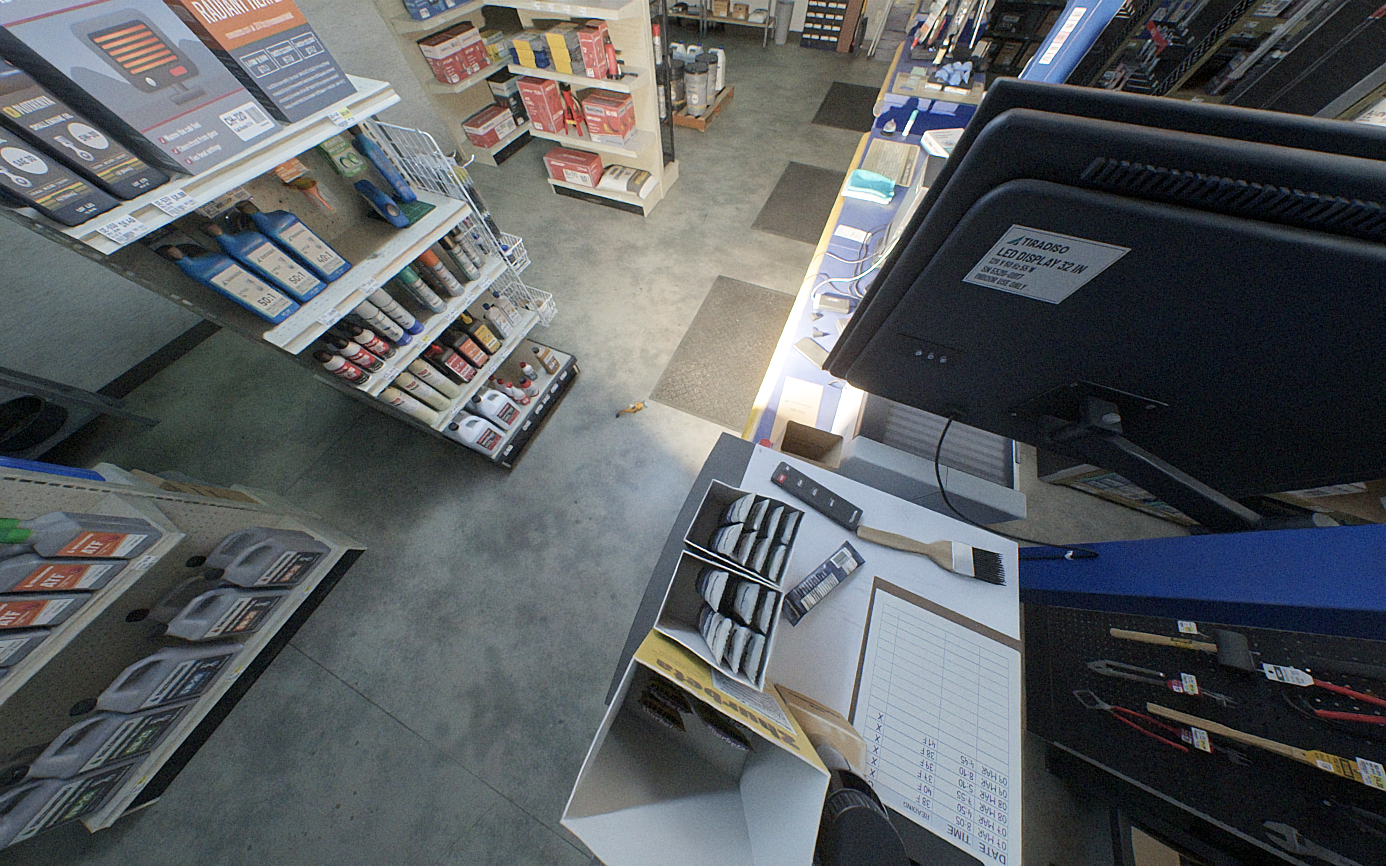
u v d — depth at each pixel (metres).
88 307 2.012
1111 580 0.464
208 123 0.708
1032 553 0.591
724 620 0.325
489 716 1.431
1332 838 0.733
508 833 1.269
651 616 0.461
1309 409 0.351
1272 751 0.814
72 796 1.117
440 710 1.442
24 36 0.531
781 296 2.583
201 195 0.724
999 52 4.381
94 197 0.638
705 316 2.496
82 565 0.987
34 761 1.049
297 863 1.240
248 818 1.297
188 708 1.312
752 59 4.860
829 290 1.179
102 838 1.277
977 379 0.490
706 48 5.092
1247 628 0.947
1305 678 0.797
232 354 2.390
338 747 1.390
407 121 3.079
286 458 2.006
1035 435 0.538
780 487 0.543
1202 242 0.279
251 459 2.006
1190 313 0.322
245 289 0.878
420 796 1.319
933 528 0.510
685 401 2.151
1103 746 1.143
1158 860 1.013
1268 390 0.351
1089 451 0.448
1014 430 0.547
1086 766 1.333
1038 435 0.535
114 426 2.126
